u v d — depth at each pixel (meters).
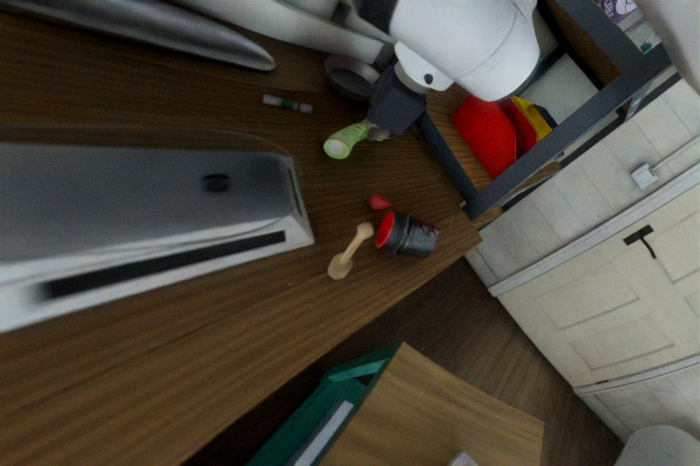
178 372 0.103
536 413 0.973
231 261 0.127
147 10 0.169
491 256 1.297
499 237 1.257
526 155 0.359
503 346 1.141
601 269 1.096
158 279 0.110
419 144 0.404
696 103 0.853
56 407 0.092
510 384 1.003
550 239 1.153
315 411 0.429
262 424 0.442
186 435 0.099
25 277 0.091
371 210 0.256
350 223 0.225
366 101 0.350
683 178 0.894
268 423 0.446
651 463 0.140
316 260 0.174
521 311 1.291
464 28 0.145
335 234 0.204
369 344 0.683
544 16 0.636
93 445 0.092
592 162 1.029
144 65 0.158
